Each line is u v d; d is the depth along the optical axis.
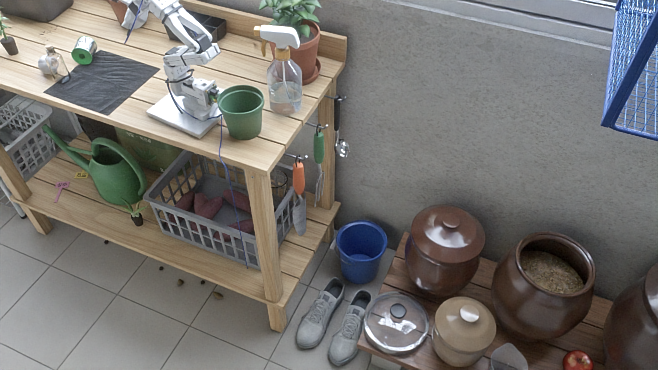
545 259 1.543
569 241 1.461
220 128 1.250
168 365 1.688
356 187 1.827
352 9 1.347
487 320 1.402
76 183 1.940
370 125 1.599
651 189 1.357
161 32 1.527
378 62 1.428
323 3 1.370
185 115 1.258
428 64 1.369
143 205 1.872
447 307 1.432
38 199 1.888
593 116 1.282
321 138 1.344
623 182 1.377
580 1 1.135
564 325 1.399
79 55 1.404
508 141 1.434
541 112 1.332
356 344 1.696
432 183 1.663
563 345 1.569
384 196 1.800
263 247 1.412
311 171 1.866
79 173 1.971
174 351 1.720
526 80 1.288
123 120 1.268
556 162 1.418
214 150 1.200
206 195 1.889
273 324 1.738
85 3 1.631
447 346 1.402
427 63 1.368
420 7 1.274
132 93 1.335
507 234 1.685
